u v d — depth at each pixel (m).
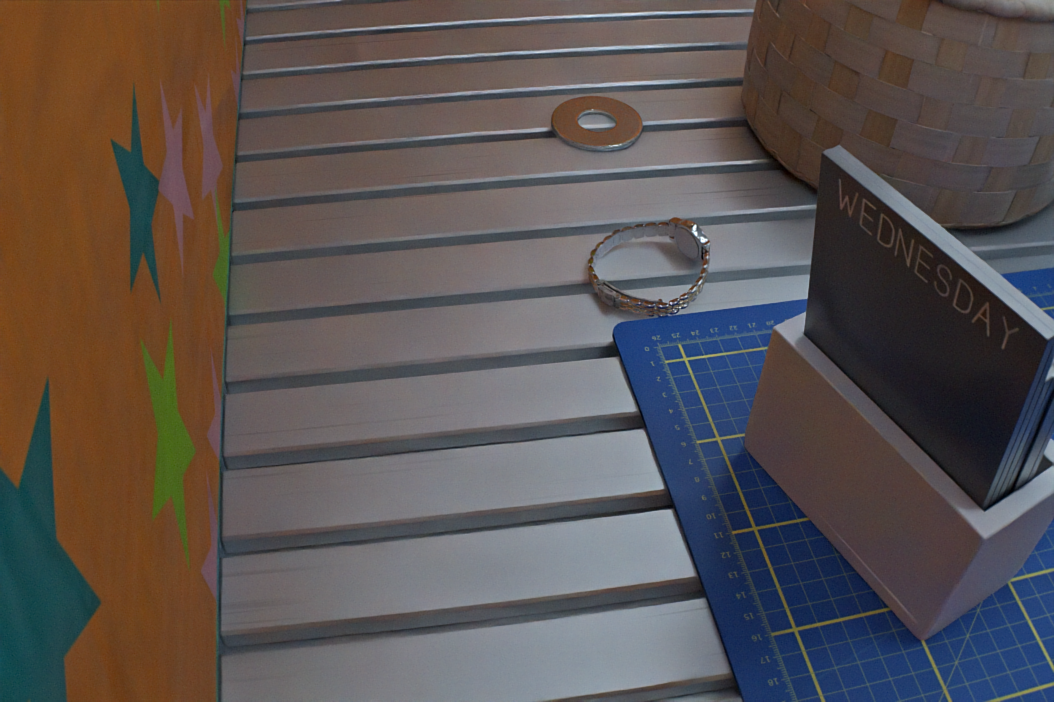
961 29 0.517
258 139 0.645
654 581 0.441
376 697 0.400
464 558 0.446
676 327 0.540
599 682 0.408
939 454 0.383
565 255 0.579
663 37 0.744
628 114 0.668
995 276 0.317
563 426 0.502
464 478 0.475
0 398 0.201
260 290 0.553
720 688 0.418
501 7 0.766
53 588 0.220
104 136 0.305
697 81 0.707
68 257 0.259
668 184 0.626
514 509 0.465
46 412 0.230
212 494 0.443
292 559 0.442
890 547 0.415
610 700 0.408
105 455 0.277
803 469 0.450
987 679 0.406
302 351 0.524
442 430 0.493
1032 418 0.338
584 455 0.486
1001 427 0.340
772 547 0.450
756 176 0.635
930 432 0.382
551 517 0.473
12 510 0.200
